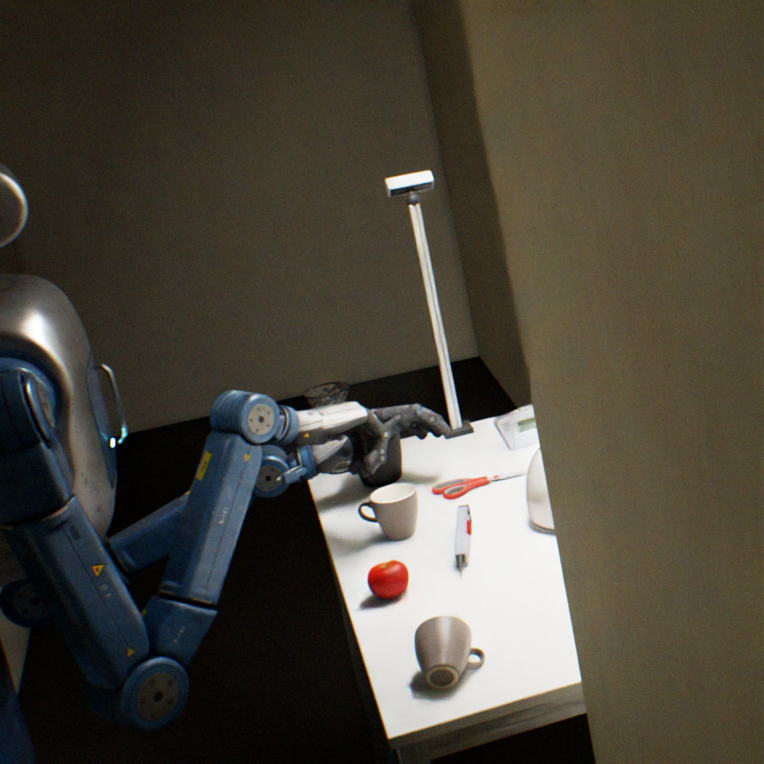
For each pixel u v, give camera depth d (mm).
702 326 1066
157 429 5915
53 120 5552
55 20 5478
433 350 6211
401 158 5992
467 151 5394
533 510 2615
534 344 1746
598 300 1371
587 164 1295
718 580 1178
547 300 1609
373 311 6095
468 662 2162
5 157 5528
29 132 5535
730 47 883
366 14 5824
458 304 6201
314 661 3902
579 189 1346
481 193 5298
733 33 873
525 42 1430
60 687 3946
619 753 1800
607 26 1135
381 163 5971
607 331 1363
